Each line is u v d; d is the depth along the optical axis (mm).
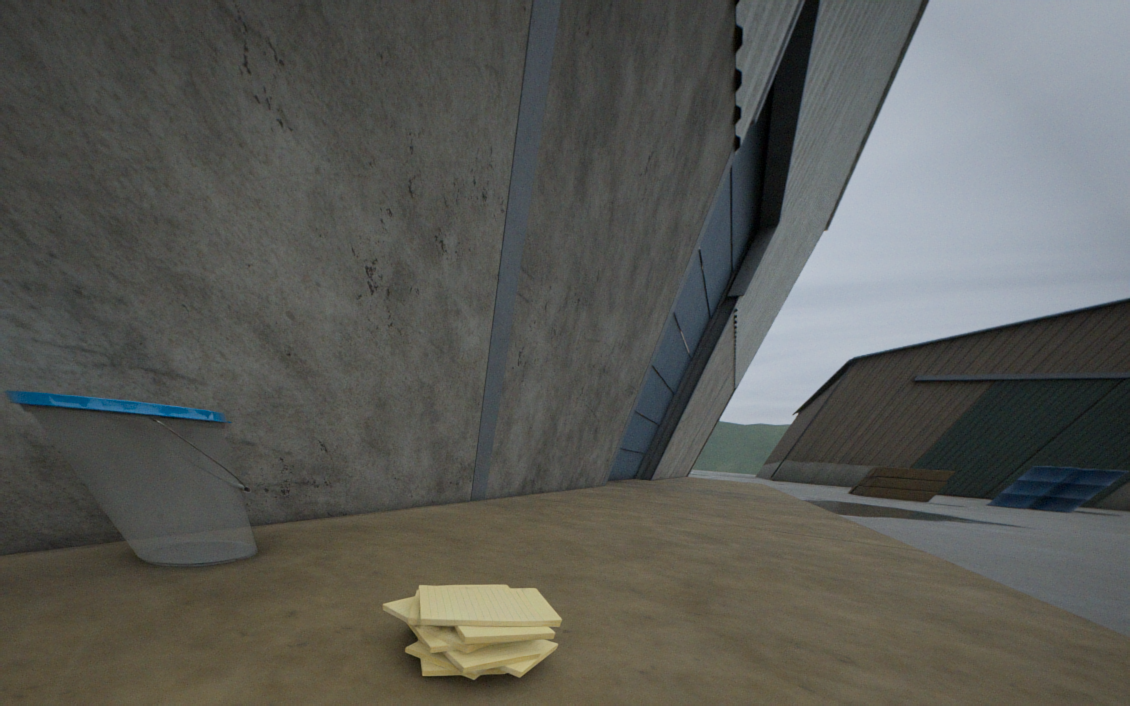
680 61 1366
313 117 666
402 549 861
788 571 941
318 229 755
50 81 461
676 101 1467
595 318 1824
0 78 437
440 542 952
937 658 528
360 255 842
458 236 1012
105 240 555
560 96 1043
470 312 1180
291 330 808
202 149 584
